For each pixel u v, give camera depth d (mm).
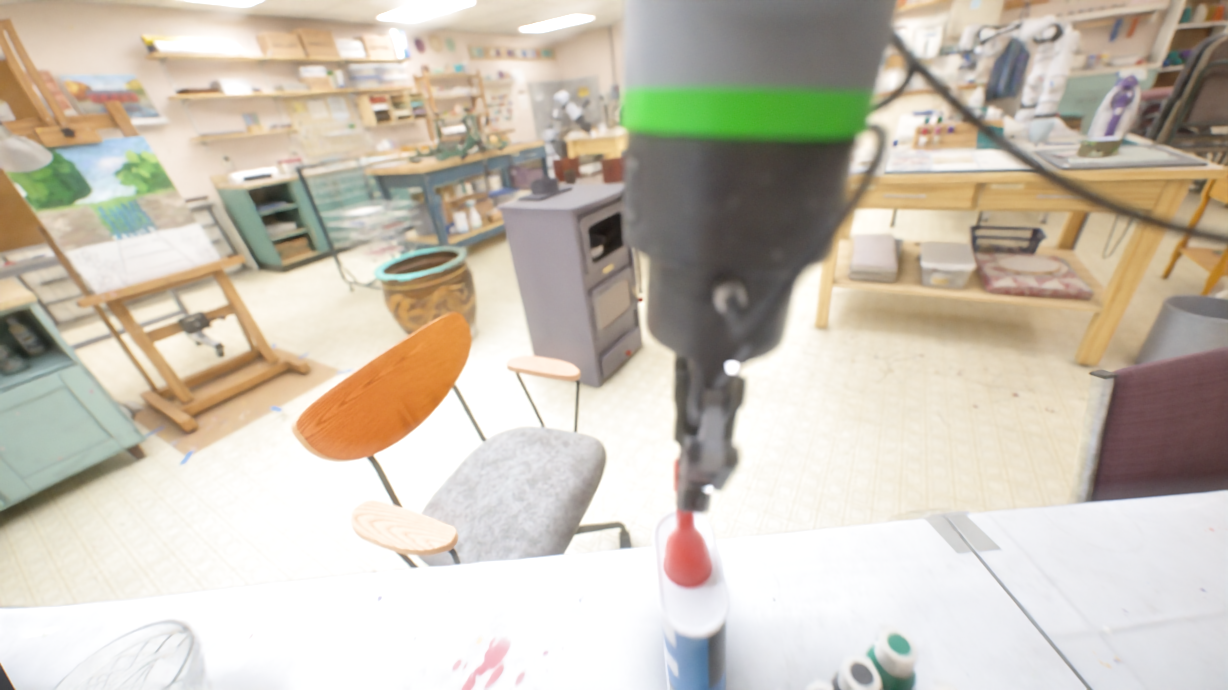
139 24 3791
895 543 505
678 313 206
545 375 1097
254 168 4596
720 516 1402
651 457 1664
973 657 403
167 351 3019
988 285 1961
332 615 499
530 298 2059
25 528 1674
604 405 1977
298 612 507
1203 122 3094
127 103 3764
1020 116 3917
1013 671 391
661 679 412
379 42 5242
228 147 4395
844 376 1975
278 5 4162
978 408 1704
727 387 212
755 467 1566
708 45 142
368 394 911
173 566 1450
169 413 2155
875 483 1448
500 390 2169
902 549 498
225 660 469
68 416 1744
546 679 421
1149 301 2257
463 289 2460
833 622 439
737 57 140
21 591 1423
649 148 173
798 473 1520
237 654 473
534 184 1936
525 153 4454
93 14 3573
